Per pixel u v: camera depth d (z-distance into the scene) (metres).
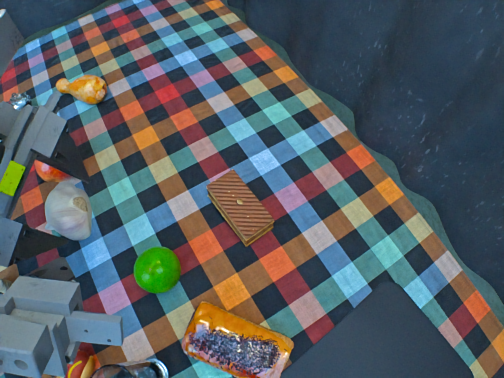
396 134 0.449
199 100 0.549
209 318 0.356
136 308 0.399
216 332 0.349
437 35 0.294
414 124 0.415
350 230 0.448
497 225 0.344
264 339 0.354
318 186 0.478
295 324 0.393
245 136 0.516
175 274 0.373
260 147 0.507
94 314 0.169
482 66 0.284
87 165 0.492
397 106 0.406
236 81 0.570
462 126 0.333
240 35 0.630
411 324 0.389
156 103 0.547
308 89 0.563
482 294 0.545
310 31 0.492
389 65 0.388
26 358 0.120
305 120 0.532
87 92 0.511
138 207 0.461
